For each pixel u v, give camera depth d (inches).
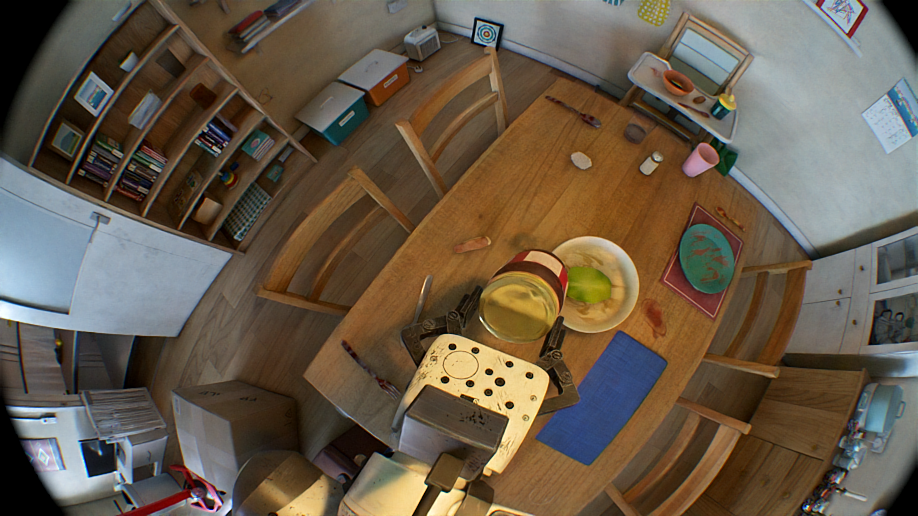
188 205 39.88
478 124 63.96
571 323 23.13
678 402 27.03
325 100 56.95
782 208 51.36
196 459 30.21
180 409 32.65
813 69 19.22
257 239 60.99
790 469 21.04
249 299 57.77
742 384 47.03
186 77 24.29
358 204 61.04
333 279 57.66
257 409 40.62
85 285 22.94
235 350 55.19
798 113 29.63
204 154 42.47
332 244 59.36
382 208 30.01
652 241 26.25
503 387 8.14
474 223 27.53
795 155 37.53
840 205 33.18
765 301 50.79
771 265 25.43
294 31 41.66
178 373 54.19
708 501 32.80
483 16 61.84
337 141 63.60
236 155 51.36
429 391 4.87
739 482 29.98
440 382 8.07
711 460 17.88
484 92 66.27
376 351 25.40
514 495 21.56
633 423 22.52
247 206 57.80
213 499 44.35
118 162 21.96
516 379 8.41
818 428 21.09
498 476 22.18
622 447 22.02
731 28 27.09
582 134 29.21
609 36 48.50
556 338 9.93
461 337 9.46
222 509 43.56
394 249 58.32
